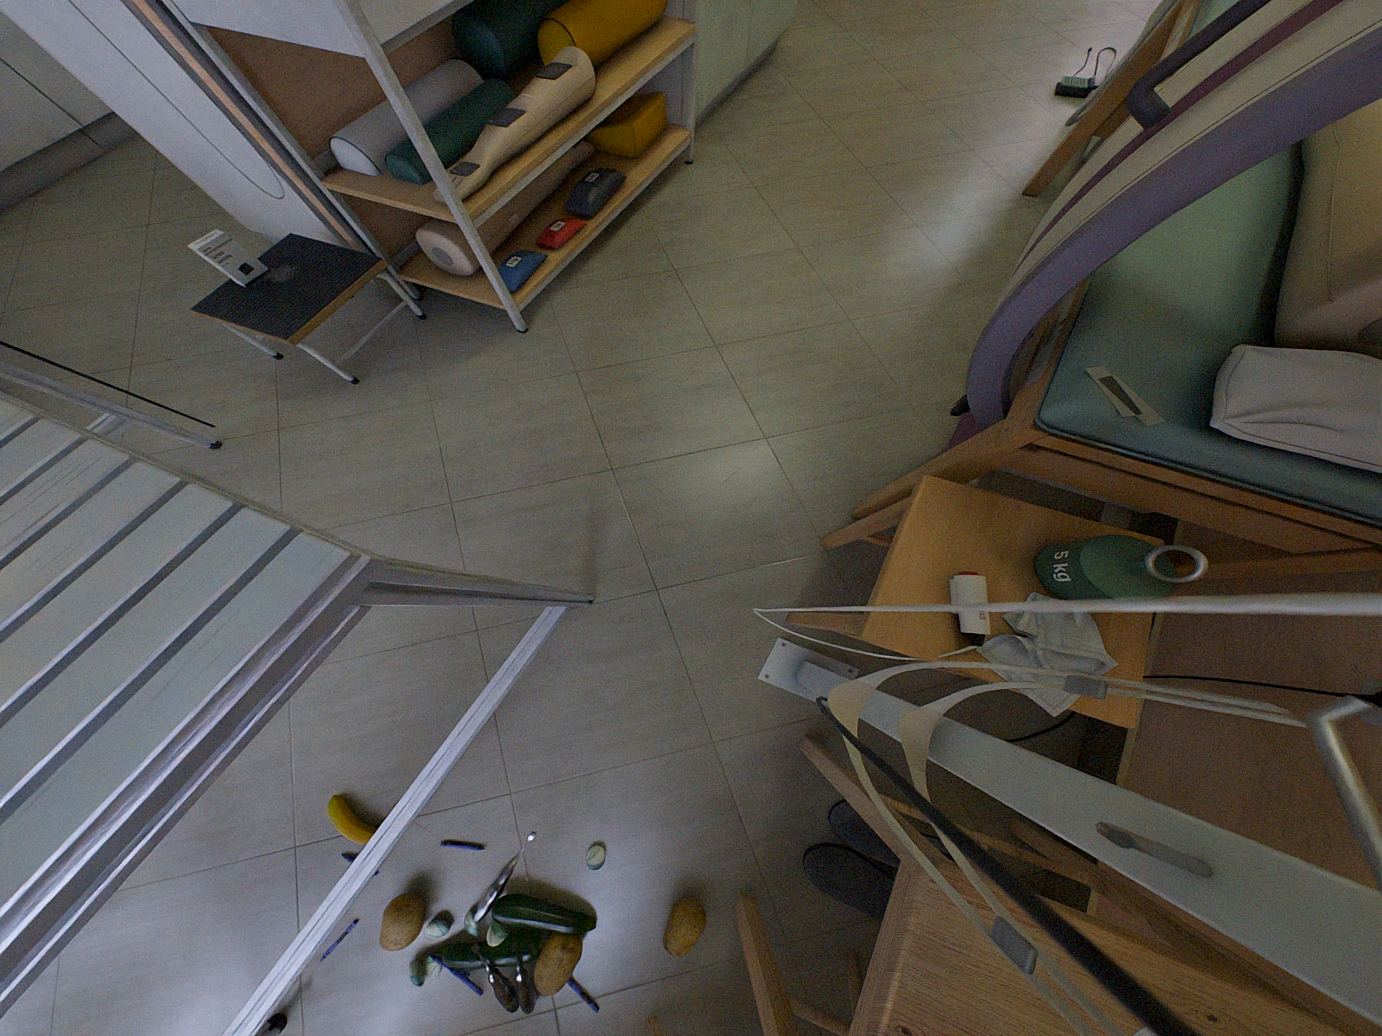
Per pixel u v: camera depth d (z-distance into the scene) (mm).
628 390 1215
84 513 234
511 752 883
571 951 730
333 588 228
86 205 1573
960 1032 398
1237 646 736
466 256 1145
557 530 1062
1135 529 1032
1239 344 486
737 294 1342
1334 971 170
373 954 769
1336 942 174
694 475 1111
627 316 1318
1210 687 737
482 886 802
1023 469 627
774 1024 542
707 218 1476
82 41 858
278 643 216
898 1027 400
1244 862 207
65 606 215
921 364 1227
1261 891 198
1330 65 269
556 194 1363
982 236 1416
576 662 946
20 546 231
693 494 1091
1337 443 400
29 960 204
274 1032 714
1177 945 525
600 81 1102
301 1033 732
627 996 741
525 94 950
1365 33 259
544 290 1366
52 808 183
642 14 1114
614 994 742
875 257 1390
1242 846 211
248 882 811
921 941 422
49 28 858
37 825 181
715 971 751
